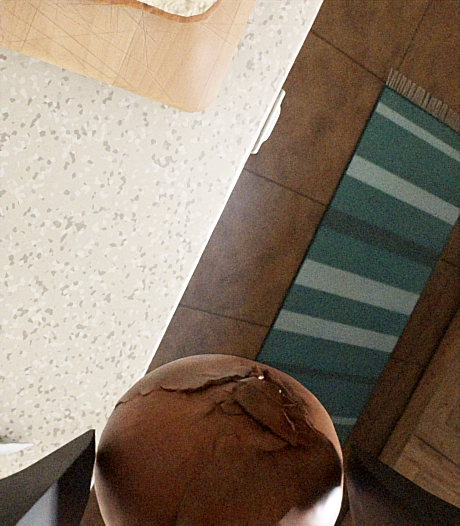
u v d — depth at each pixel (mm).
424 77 1872
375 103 1801
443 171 2059
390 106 1832
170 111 351
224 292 1757
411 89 1855
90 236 352
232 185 391
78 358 376
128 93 334
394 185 1957
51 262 345
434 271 2229
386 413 2386
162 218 372
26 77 303
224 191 389
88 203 344
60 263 348
